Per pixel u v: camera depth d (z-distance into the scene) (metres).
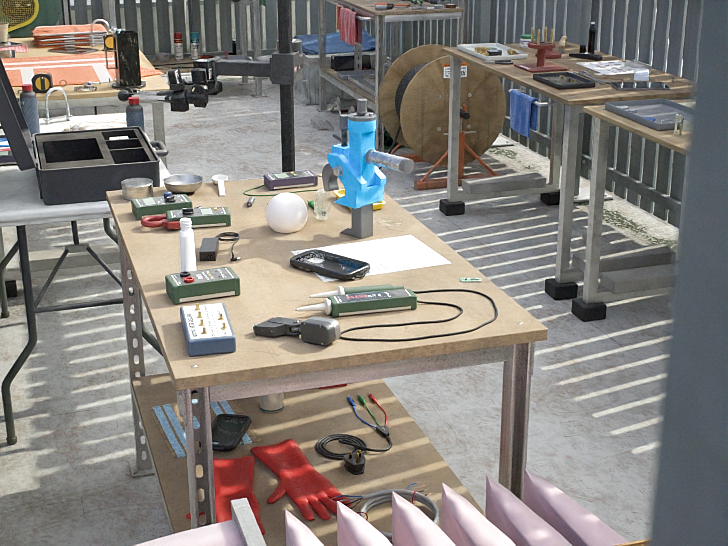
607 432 3.445
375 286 2.256
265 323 2.093
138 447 3.203
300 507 2.482
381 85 6.190
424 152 6.000
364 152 2.542
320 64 7.664
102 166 3.142
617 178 5.393
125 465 3.267
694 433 0.140
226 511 2.471
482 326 2.125
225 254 2.515
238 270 2.418
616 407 3.601
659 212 5.126
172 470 2.651
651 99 4.068
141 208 2.744
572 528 1.887
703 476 0.138
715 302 0.132
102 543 2.897
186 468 2.659
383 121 6.259
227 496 2.528
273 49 8.860
